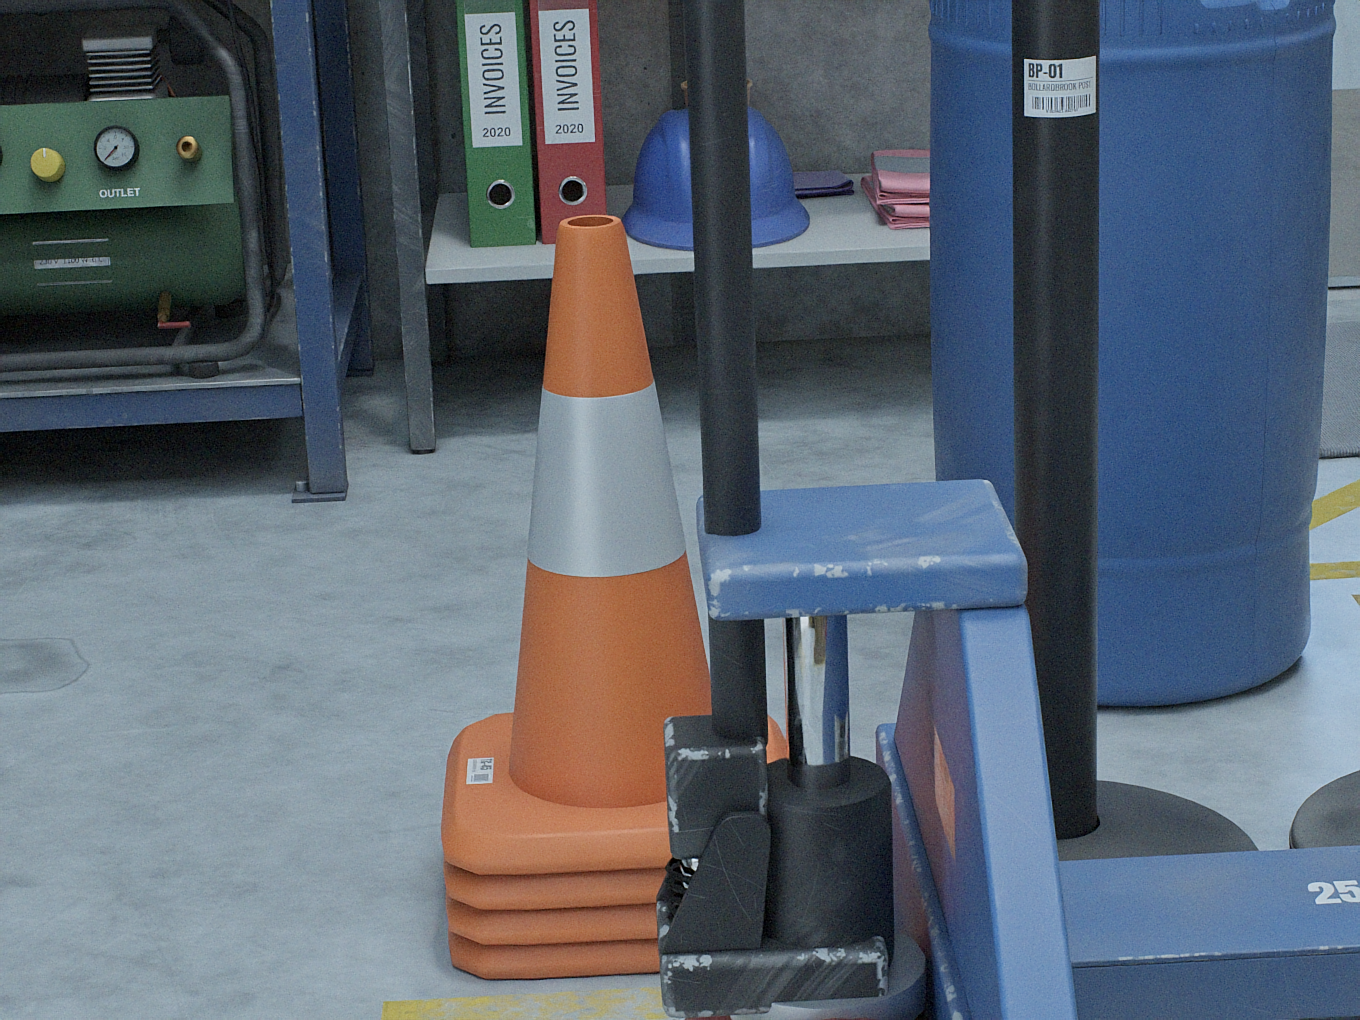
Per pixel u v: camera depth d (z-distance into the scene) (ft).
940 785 5.950
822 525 5.686
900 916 6.616
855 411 11.855
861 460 11.234
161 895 7.857
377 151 12.612
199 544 10.614
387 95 11.104
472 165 11.536
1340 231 13.194
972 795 5.428
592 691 7.303
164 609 9.978
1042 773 5.360
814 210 12.017
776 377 12.375
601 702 7.305
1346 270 13.250
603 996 7.211
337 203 12.455
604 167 11.562
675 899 5.890
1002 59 8.304
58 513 11.026
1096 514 7.398
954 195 8.599
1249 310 8.413
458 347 12.887
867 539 5.597
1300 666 9.064
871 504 5.795
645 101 12.586
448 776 7.682
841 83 12.592
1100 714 8.769
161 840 8.192
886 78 12.592
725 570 5.477
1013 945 5.212
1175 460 8.490
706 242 5.483
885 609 5.503
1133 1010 6.714
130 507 11.059
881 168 12.007
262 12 12.416
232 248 11.218
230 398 10.936
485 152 11.522
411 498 11.020
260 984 7.347
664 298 12.851
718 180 5.438
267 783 8.538
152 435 11.947
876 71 12.581
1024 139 7.084
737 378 5.557
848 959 5.809
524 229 11.620
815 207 12.069
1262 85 8.239
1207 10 8.112
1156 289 8.328
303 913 7.718
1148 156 8.218
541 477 7.293
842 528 5.664
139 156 10.825
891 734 6.960
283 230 11.737
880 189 11.690
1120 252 8.305
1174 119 8.188
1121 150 8.222
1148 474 8.501
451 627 9.698
